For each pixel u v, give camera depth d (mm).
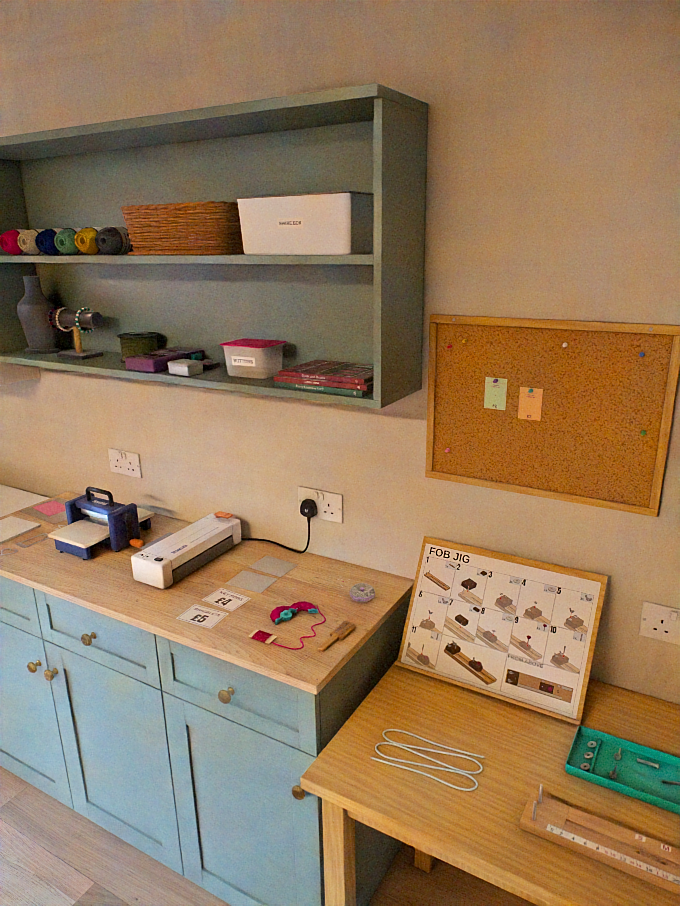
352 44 1453
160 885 1907
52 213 2060
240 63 1603
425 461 1653
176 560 1749
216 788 1658
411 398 1624
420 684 1567
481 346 1485
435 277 1506
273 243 1468
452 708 1486
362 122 1478
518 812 1215
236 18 1575
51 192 2036
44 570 1845
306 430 1813
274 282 1716
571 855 1129
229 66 1620
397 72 1421
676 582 1426
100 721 1849
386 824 1215
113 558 1909
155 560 1723
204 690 1570
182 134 1615
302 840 1529
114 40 1771
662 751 1353
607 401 1381
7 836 2074
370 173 1502
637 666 1524
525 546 1581
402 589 1716
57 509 2258
